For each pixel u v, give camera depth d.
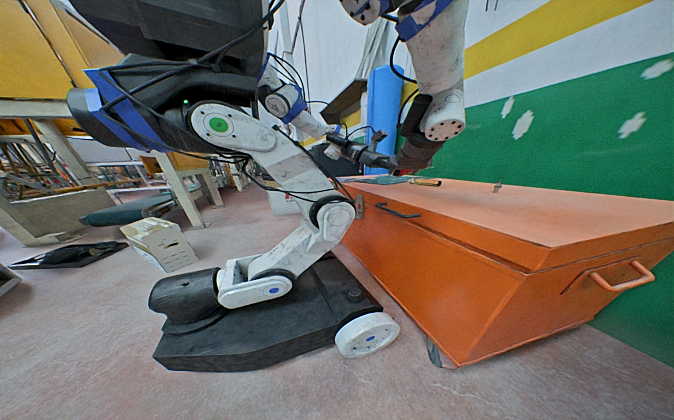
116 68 0.270
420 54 0.258
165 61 0.280
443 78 0.283
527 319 0.387
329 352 0.598
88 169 2.107
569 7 0.547
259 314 0.586
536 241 0.247
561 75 0.588
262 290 0.543
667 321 0.509
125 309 0.817
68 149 1.951
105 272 1.115
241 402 0.483
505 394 0.476
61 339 0.685
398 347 0.604
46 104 0.963
